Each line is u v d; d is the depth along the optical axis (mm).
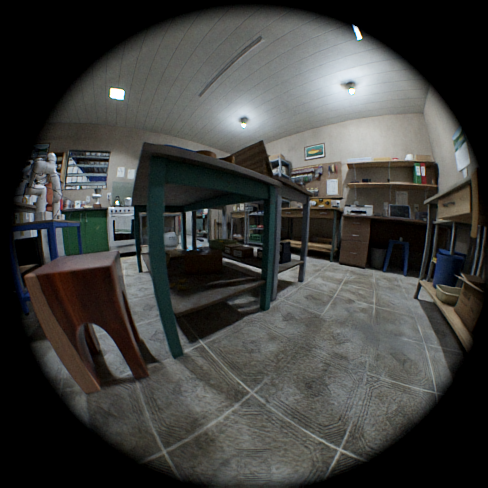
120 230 1891
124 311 351
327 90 1349
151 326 652
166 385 352
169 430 203
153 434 175
